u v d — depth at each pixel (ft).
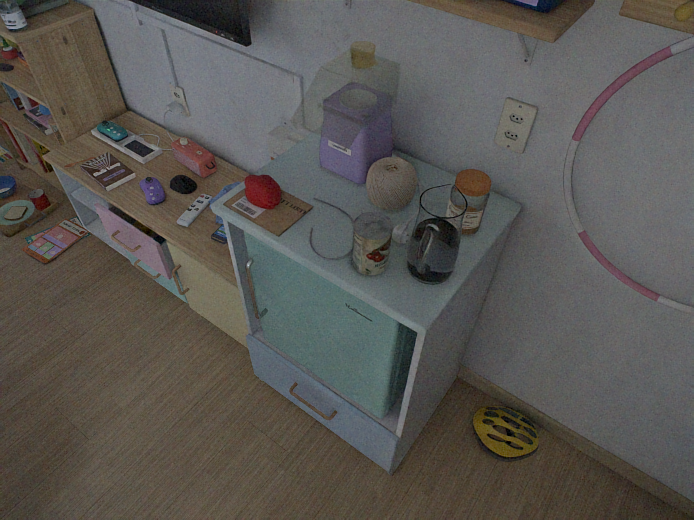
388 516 5.149
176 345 6.458
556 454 5.611
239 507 5.178
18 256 7.424
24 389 6.007
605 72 3.173
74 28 6.067
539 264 4.431
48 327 6.602
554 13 2.736
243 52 5.066
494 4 2.802
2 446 5.547
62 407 5.865
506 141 3.859
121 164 6.190
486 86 3.716
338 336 4.174
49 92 6.171
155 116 6.941
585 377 4.940
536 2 2.699
